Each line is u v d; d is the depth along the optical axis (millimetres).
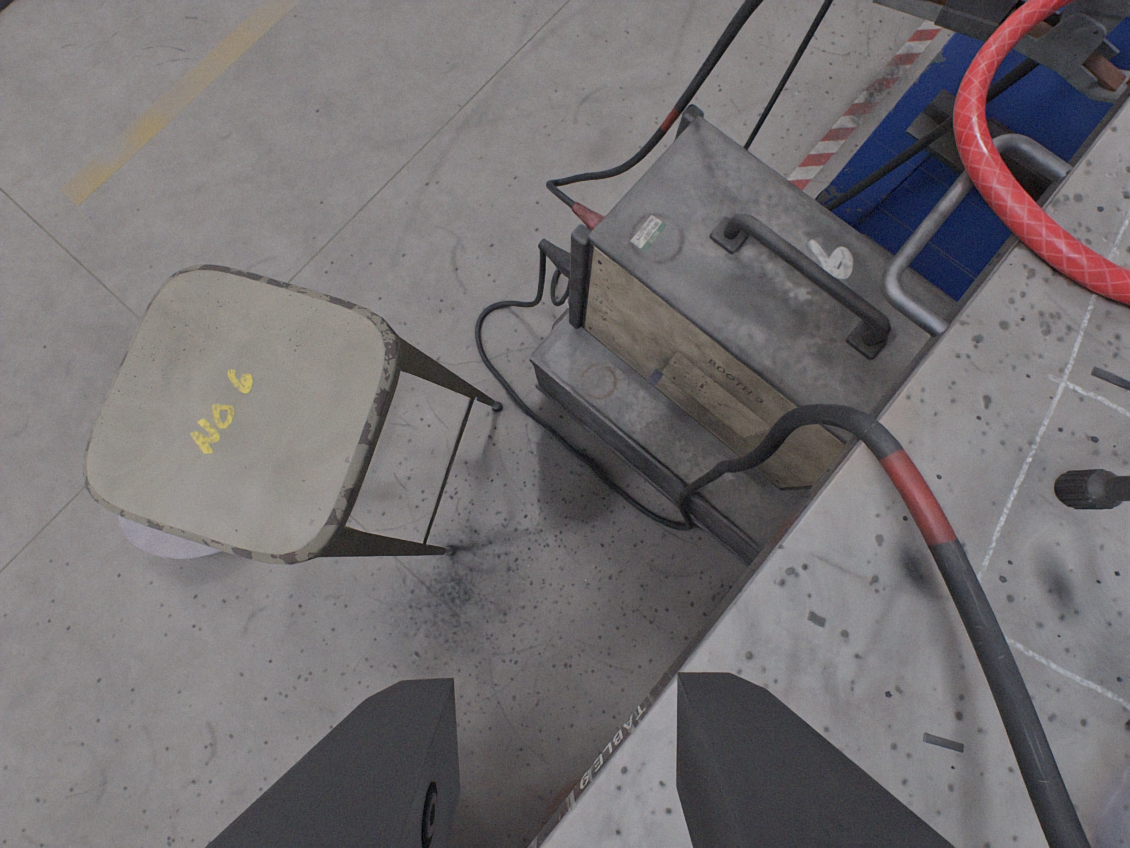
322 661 1110
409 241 1260
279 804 67
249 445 571
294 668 1108
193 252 1261
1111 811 233
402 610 1124
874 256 557
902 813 63
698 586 1126
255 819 65
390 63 1338
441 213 1271
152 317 592
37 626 1127
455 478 1168
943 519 232
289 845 61
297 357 586
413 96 1322
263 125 1314
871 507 255
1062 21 314
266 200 1281
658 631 1112
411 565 1139
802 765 71
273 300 594
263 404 578
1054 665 243
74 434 1193
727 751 74
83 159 1304
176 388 582
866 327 536
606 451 1174
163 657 1114
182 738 1088
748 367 545
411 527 1152
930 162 610
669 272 556
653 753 239
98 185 1292
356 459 566
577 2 1361
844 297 502
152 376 583
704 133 582
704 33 1342
